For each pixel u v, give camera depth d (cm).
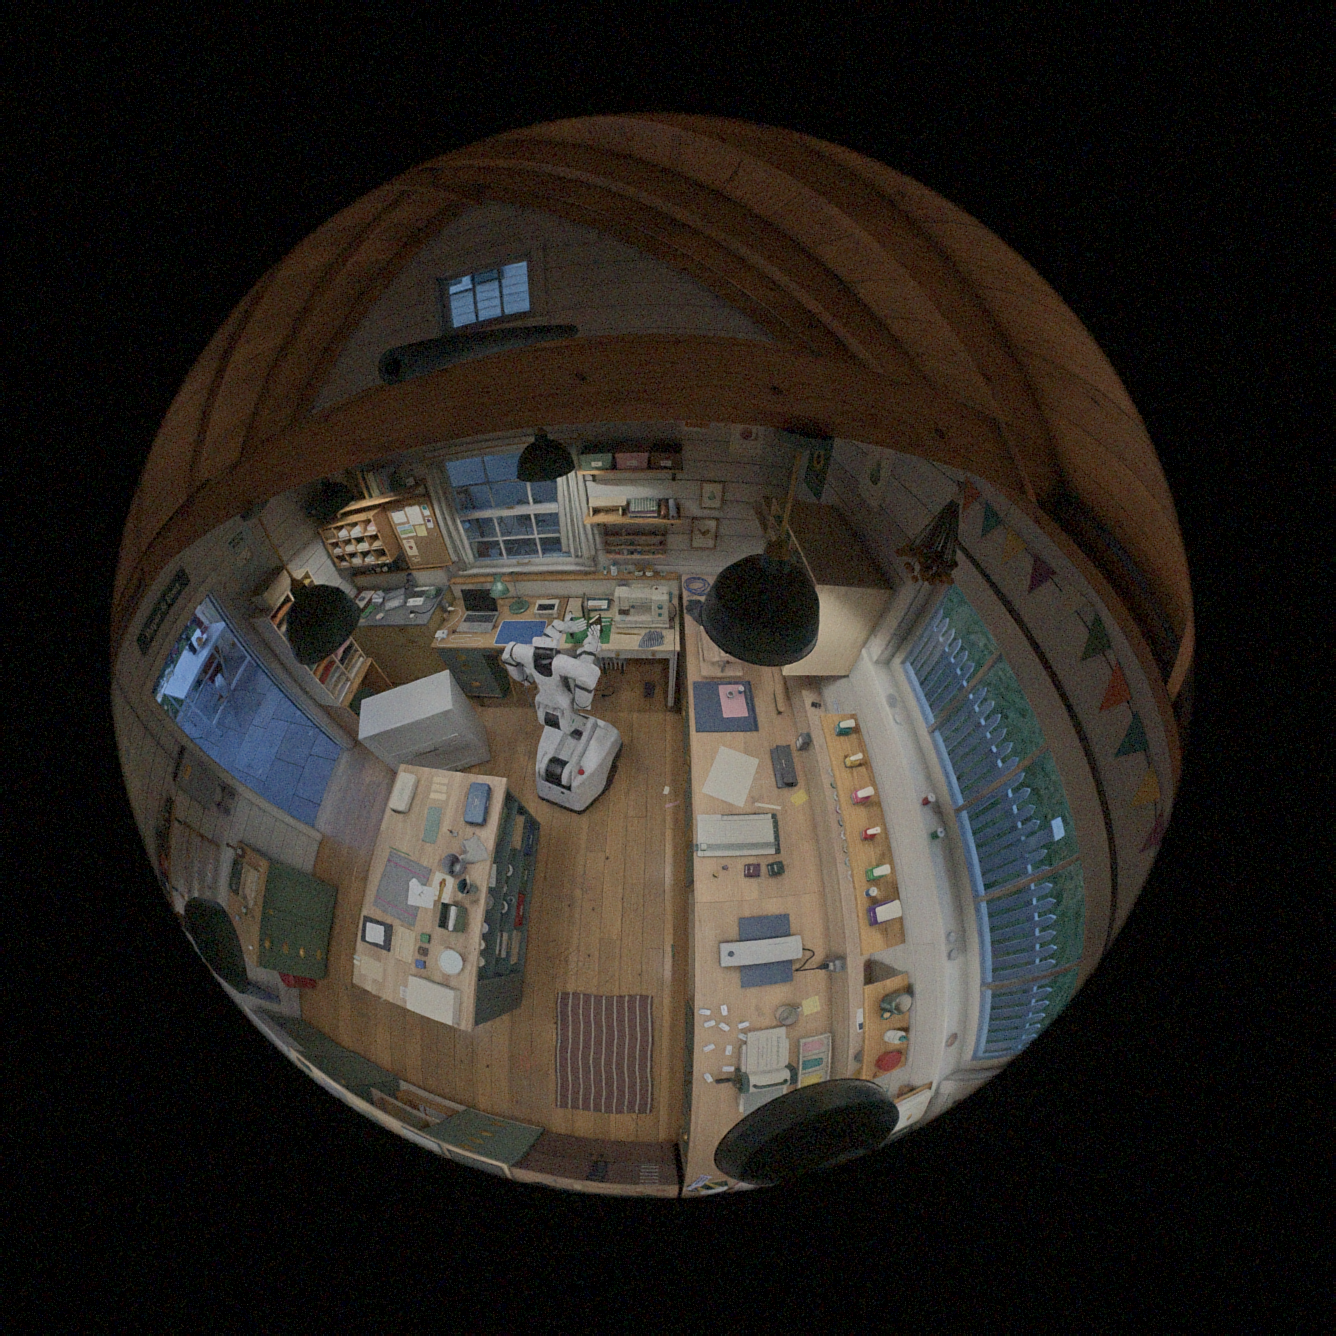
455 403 50.1
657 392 50.9
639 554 268.2
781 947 117.9
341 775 256.1
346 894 188.5
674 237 82.2
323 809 231.6
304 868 184.4
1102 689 35.3
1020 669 60.1
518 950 175.8
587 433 204.3
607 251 118.2
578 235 108.8
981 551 73.4
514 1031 144.7
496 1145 48.6
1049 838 113.2
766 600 75.4
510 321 150.0
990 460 50.0
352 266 69.2
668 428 201.8
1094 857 26.7
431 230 83.4
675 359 46.5
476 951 120.4
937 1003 54.7
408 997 93.5
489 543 477.8
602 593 293.0
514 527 460.9
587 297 139.8
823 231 39.1
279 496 171.8
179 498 69.2
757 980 112.2
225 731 265.4
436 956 115.4
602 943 191.9
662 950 189.3
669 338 120.5
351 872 201.5
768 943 120.1
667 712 309.8
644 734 296.1
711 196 43.5
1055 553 47.6
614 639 262.9
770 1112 22.3
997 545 66.9
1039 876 45.0
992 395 37.1
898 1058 50.3
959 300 25.9
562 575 283.8
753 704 206.7
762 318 142.8
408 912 127.0
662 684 328.9
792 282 63.2
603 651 263.0
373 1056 97.5
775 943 119.7
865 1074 51.6
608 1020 156.0
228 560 133.7
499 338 62.0
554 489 421.5
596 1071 129.4
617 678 333.4
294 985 101.5
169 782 70.5
